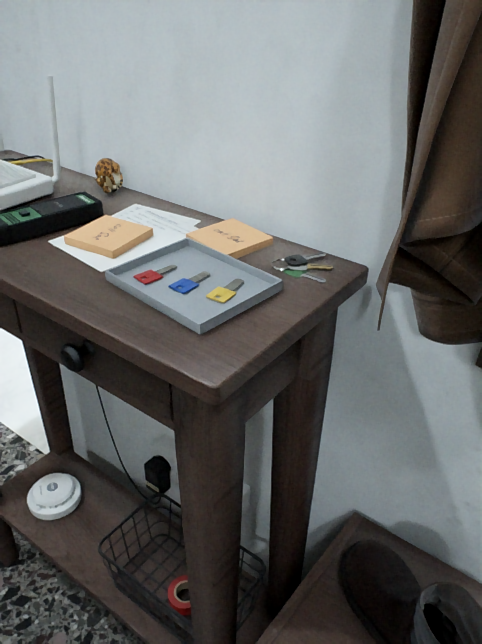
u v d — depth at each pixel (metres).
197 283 0.635
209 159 0.781
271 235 0.746
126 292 0.624
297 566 0.950
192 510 0.657
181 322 0.572
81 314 0.587
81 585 1.055
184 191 0.835
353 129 0.637
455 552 0.812
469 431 0.712
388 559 0.762
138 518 1.170
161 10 0.726
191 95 0.754
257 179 0.746
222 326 0.571
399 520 0.853
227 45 0.689
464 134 0.397
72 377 1.292
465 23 0.365
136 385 0.641
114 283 0.634
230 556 0.709
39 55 0.902
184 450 0.611
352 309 0.742
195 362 0.523
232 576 0.737
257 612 1.010
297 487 0.821
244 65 0.687
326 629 0.731
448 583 0.613
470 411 0.699
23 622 1.196
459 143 0.399
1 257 0.688
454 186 0.409
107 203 0.829
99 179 0.828
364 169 0.649
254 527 1.099
